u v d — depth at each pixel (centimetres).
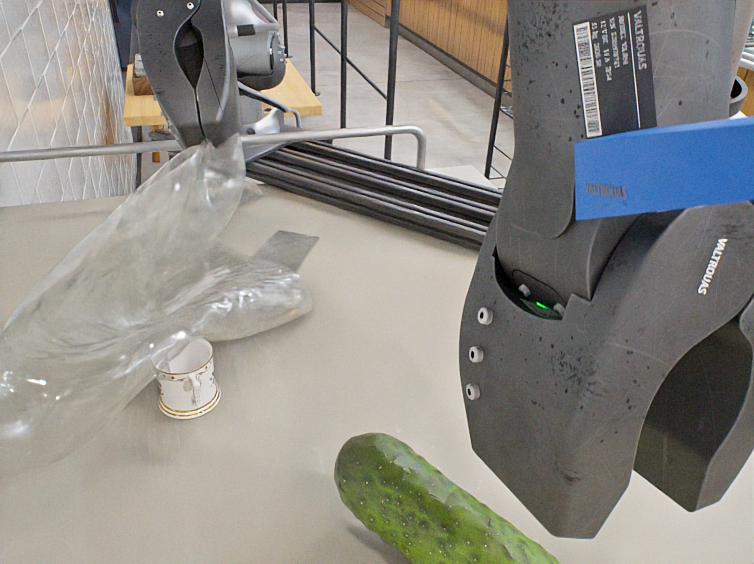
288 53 559.8
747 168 12.1
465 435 42.6
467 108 445.6
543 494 20.6
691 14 16.7
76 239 62.8
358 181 73.4
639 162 14.9
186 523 36.2
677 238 17.5
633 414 18.8
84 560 34.1
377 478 32.2
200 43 47.6
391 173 76.5
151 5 46.2
